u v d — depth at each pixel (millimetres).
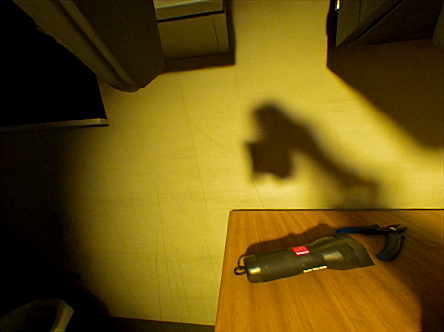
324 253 164
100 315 512
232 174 343
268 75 287
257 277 150
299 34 267
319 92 285
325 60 272
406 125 284
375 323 120
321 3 254
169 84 310
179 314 471
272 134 313
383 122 286
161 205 382
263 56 281
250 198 352
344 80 277
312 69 278
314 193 334
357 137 297
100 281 473
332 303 136
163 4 183
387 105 279
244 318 128
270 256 166
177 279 437
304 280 159
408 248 195
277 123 306
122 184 379
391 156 299
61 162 382
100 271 462
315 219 275
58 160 382
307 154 315
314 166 319
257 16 267
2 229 462
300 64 278
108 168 372
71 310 420
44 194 413
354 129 294
